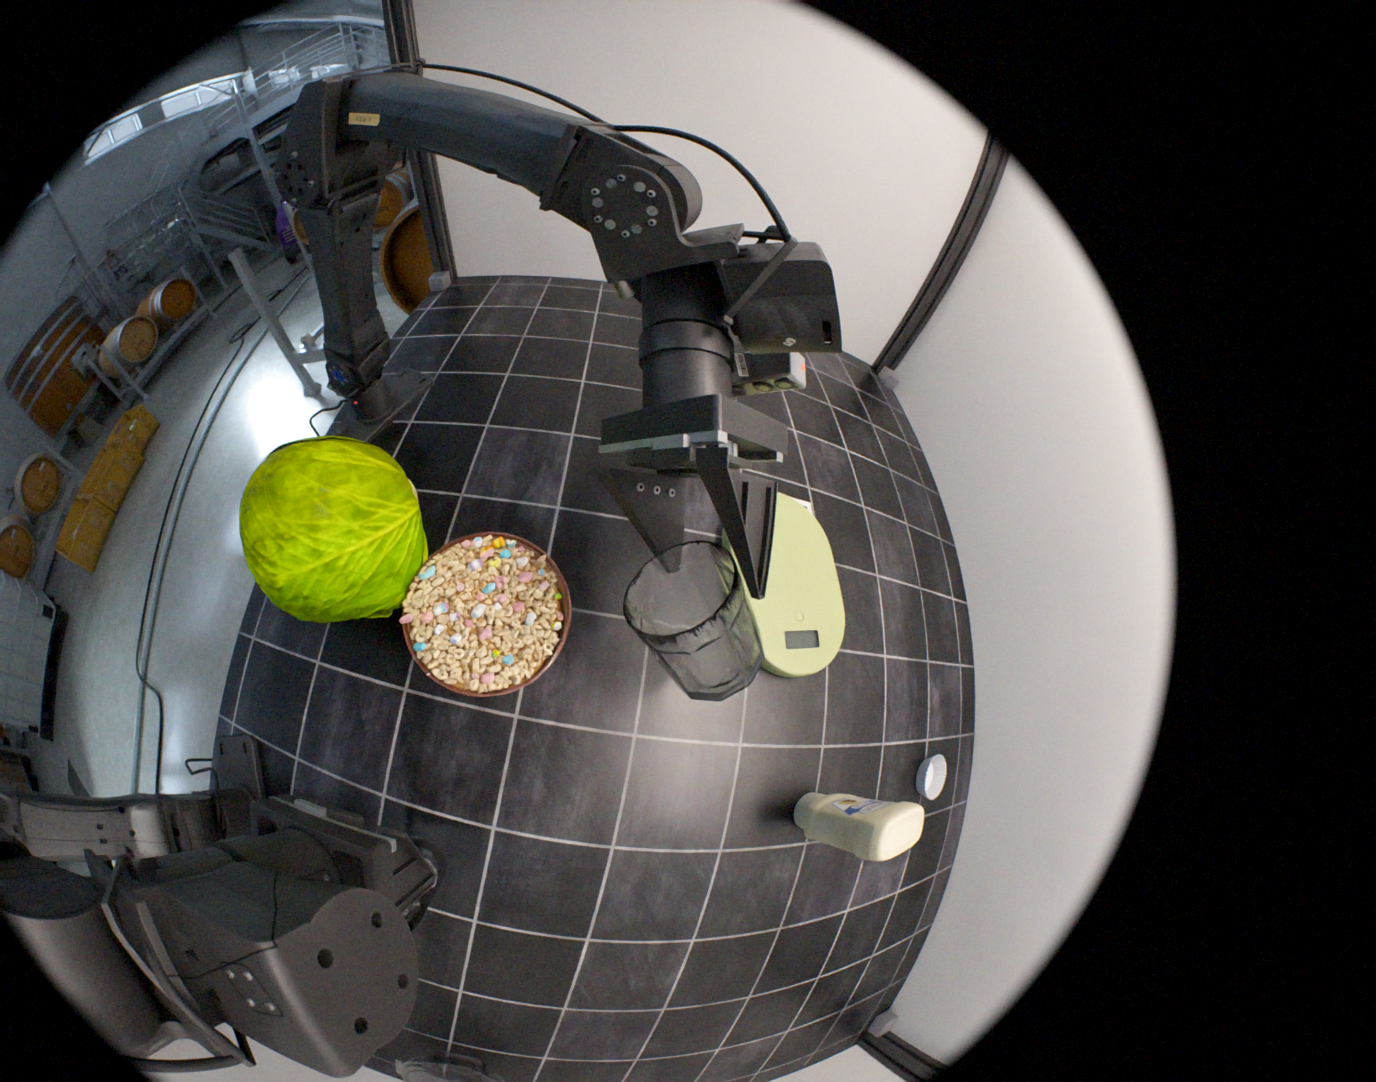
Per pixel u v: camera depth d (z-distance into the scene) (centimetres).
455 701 33.8
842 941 19.4
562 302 58.1
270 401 174.5
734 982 20.1
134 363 181.3
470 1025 19.3
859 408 48.9
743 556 18.1
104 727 100.0
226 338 232.3
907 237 22.5
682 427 16.5
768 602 33.9
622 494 23.6
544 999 21.3
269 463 23.1
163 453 172.9
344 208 15.7
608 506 40.9
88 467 198.4
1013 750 16.9
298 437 158.8
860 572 37.1
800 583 34.4
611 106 23.4
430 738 32.6
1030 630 18.9
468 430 45.7
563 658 35.1
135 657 116.8
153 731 103.4
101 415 251.9
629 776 30.8
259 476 22.9
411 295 109.1
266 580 23.4
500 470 43.1
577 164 10.0
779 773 29.7
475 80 18.8
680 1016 18.7
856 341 52.4
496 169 11.5
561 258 58.3
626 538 39.4
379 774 31.2
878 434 46.6
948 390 34.7
